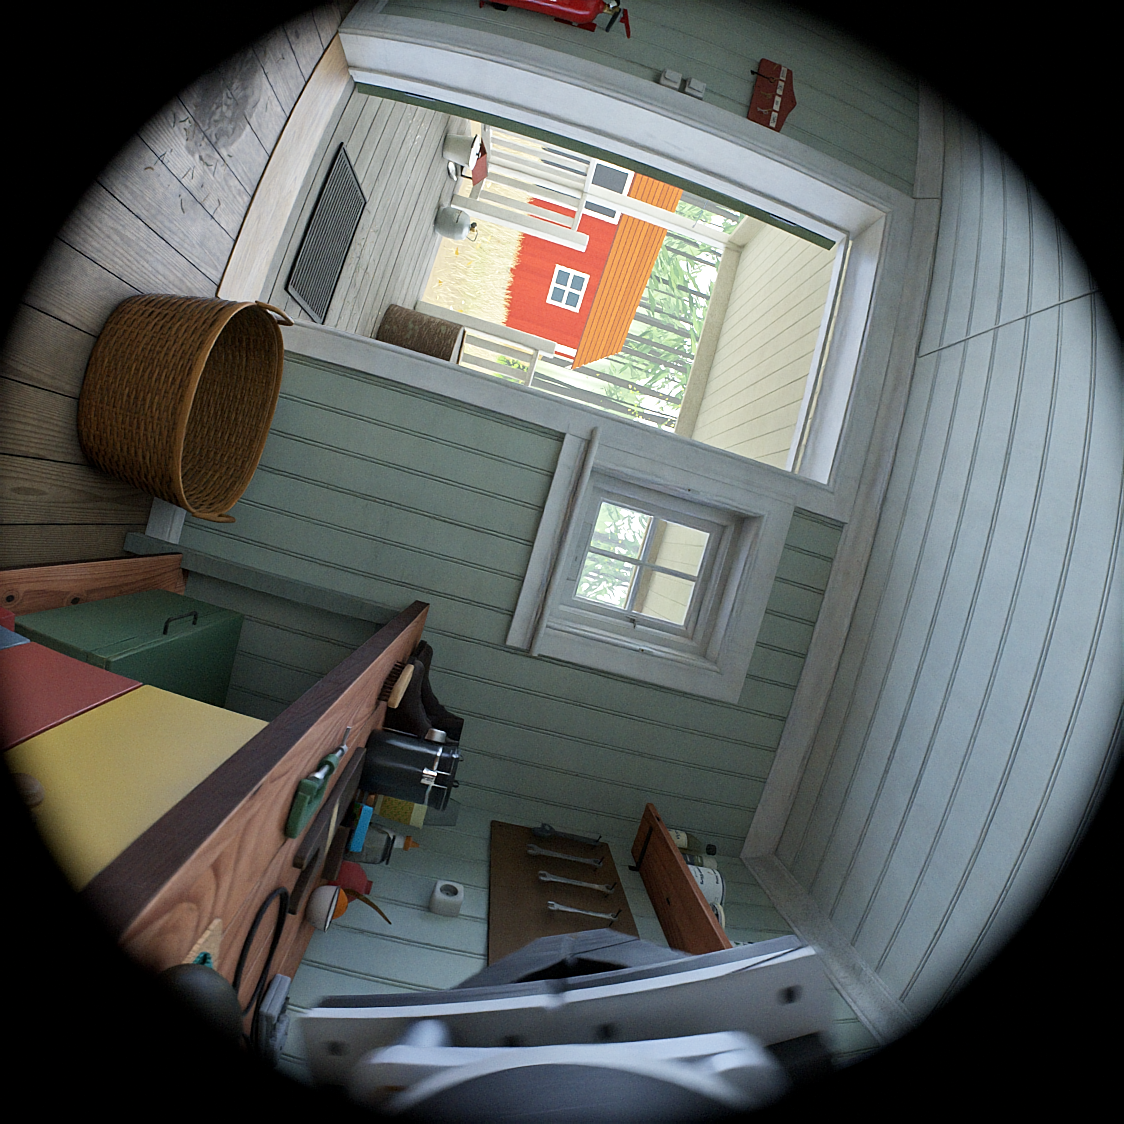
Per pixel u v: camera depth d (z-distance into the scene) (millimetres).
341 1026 70
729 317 3601
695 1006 71
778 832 1588
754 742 1633
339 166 1792
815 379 1782
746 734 1629
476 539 1507
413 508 1487
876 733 1338
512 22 1446
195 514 1132
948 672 1168
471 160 2903
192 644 1049
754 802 1643
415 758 979
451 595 1510
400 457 1474
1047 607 957
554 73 1456
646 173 1802
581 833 1564
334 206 1880
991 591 1109
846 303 1760
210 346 1010
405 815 1139
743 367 3082
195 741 459
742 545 1648
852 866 1262
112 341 998
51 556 1040
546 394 1497
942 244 1528
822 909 1303
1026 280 1157
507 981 105
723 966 75
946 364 1425
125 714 456
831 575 1630
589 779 1580
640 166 1779
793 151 1553
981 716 1044
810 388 1795
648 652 1549
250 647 1448
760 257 3271
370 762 954
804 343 2375
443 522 1495
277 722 532
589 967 113
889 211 1605
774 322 2789
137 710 471
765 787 1637
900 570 1426
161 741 437
